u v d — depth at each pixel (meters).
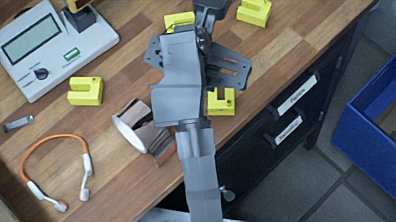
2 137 1.108
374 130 1.706
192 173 0.705
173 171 1.067
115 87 1.153
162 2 1.248
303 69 1.180
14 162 1.082
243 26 1.213
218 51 0.803
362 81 2.108
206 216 0.709
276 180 1.941
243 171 1.500
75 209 1.036
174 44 0.688
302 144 1.999
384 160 1.773
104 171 1.070
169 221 1.201
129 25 1.222
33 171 1.073
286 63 1.168
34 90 1.120
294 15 1.223
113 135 1.104
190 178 0.705
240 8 1.200
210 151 0.702
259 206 1.901
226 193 1.443
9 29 1.117
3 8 1.259
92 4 1.252
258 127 1.321
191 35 0.688
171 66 0.691
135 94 1.144
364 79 2.112
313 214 1.881
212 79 0.814
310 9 1.230
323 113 1.752
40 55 1.159
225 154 1.272
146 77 1.161
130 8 1.243
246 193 1.708
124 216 1.029
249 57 1.177
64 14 1.182
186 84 0.689
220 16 0.785
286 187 1.928
